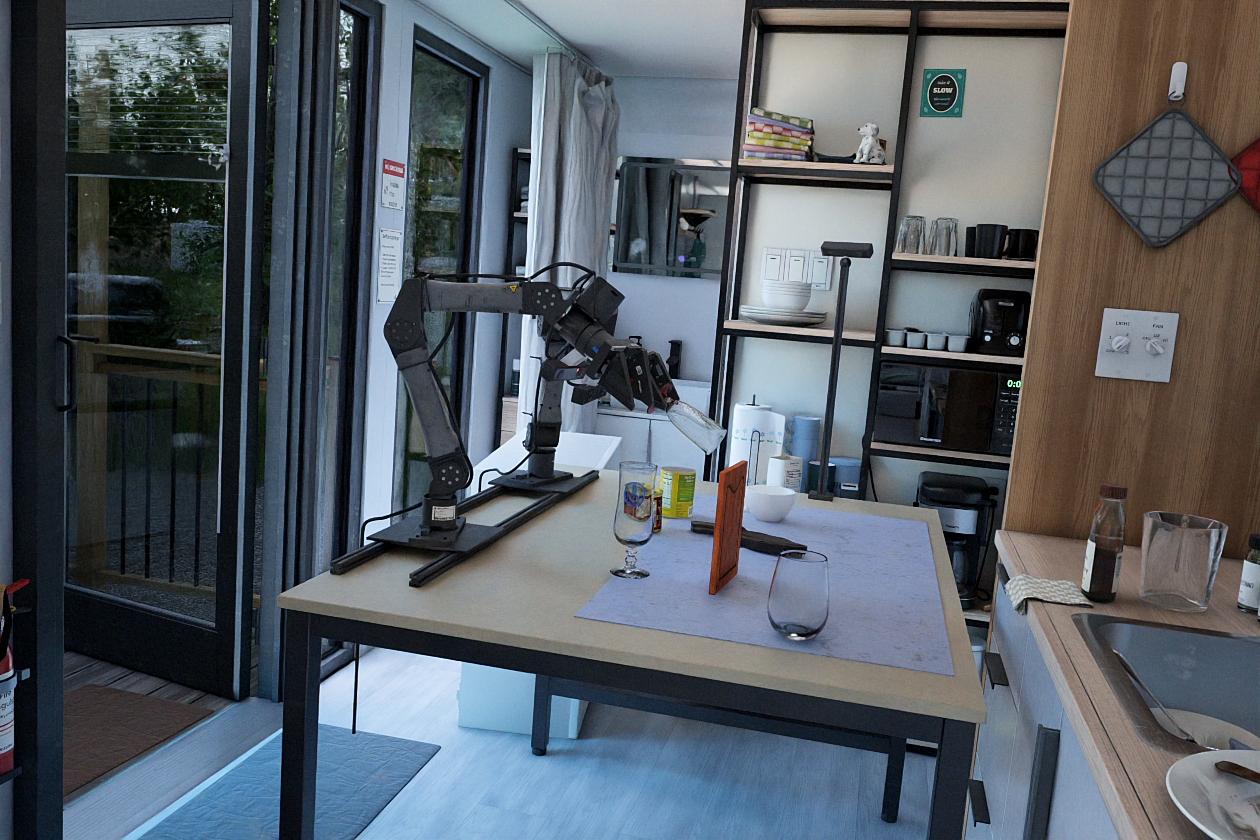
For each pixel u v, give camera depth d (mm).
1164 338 1740
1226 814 811
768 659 1433
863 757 3022
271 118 18276
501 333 4438
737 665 1401
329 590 1584
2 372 1953
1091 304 1768
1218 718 1308
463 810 2552
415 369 1805
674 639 1484
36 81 1883
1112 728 986
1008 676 1602
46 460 1999
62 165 1964
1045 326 1790
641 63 4064
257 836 2360
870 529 2288
